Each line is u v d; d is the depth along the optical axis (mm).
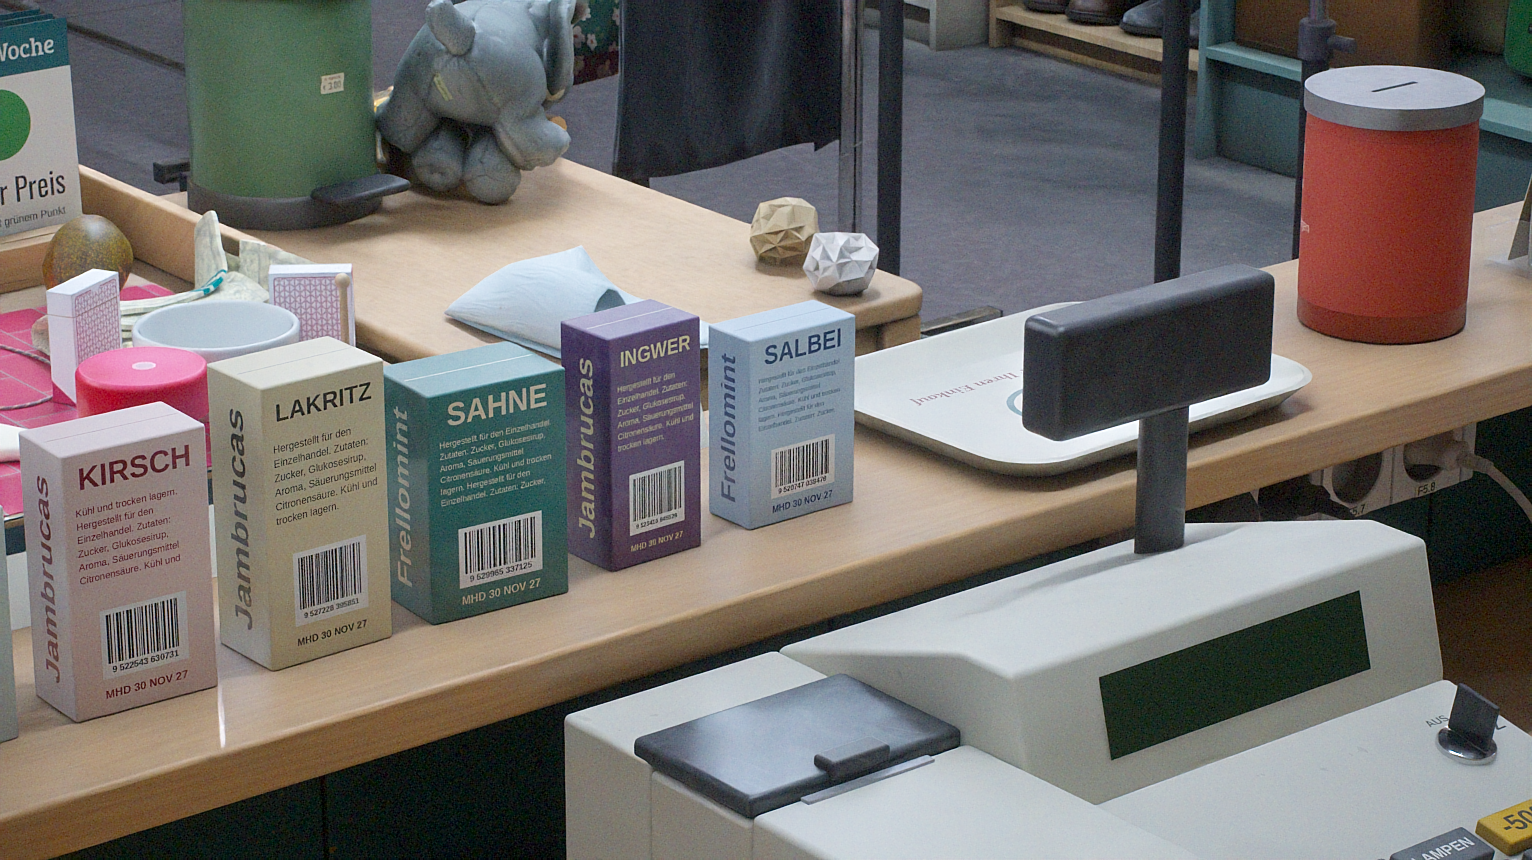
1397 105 1877
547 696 1537
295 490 1496
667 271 3298
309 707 1480
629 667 1561
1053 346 1578
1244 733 1548
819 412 1671
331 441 1501
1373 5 6213
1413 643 1608
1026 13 7229
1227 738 1542
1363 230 1897
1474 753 1563
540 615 1570
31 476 1452
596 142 6629
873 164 6496
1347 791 1531
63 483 1432
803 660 1576
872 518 1678
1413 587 1608
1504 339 1923
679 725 1499
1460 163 1894
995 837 1417
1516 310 1969
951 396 1820
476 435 1544
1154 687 1517
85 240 3182
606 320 1605
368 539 1526
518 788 1778
